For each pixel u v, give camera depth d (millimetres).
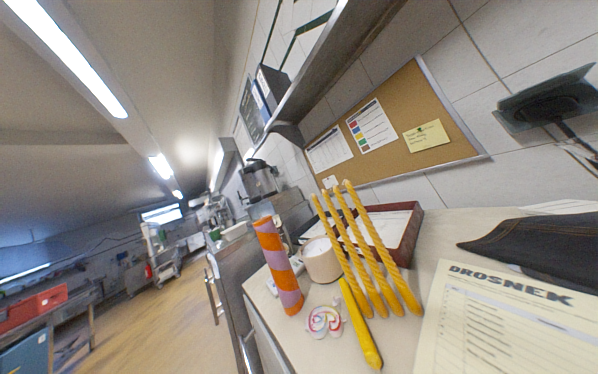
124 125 1981
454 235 367
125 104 1735
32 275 5393
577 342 189
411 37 487
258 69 764
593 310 208
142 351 1725
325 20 670
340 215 790
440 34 448
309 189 1045
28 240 5195
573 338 192
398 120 539
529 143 398
